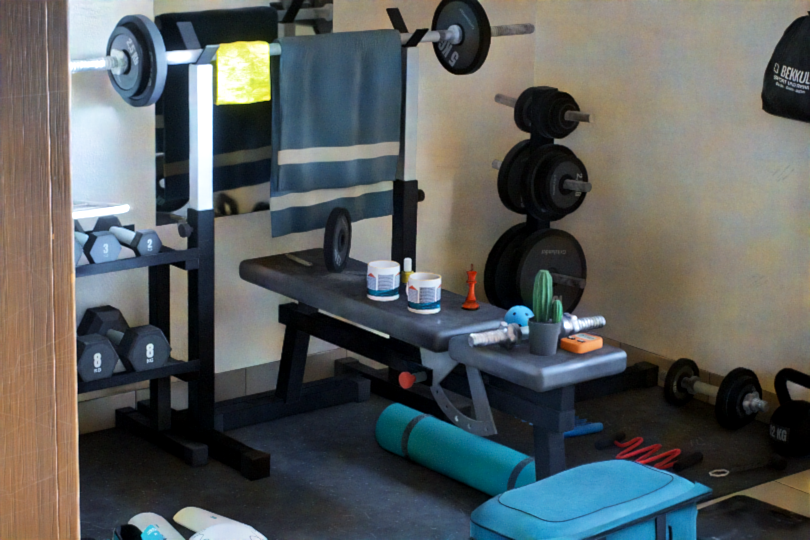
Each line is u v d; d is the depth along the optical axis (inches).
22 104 34.50
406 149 193.12
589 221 214.72
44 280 35.58
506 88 216.23
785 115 185.08
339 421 194.53
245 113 193.56
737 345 199.73
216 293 196.32
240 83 178.13
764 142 192.97
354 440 189.02
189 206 191.59
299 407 195.41
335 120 186.20
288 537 164.36
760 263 195.65
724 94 196.28
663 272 206.72
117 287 188.43
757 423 197.25
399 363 175.77
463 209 215.95
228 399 194.62
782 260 193.28
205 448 180.62
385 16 202.81
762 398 197.55
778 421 186.80
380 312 172.12
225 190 194.00
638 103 206.11
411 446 180.38
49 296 35.72
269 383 202.86
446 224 214.77
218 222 194.58
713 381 202.67
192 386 183.28
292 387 193.47
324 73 184.33
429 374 172.46
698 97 199.15
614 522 145.74
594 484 150.88
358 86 187.57
